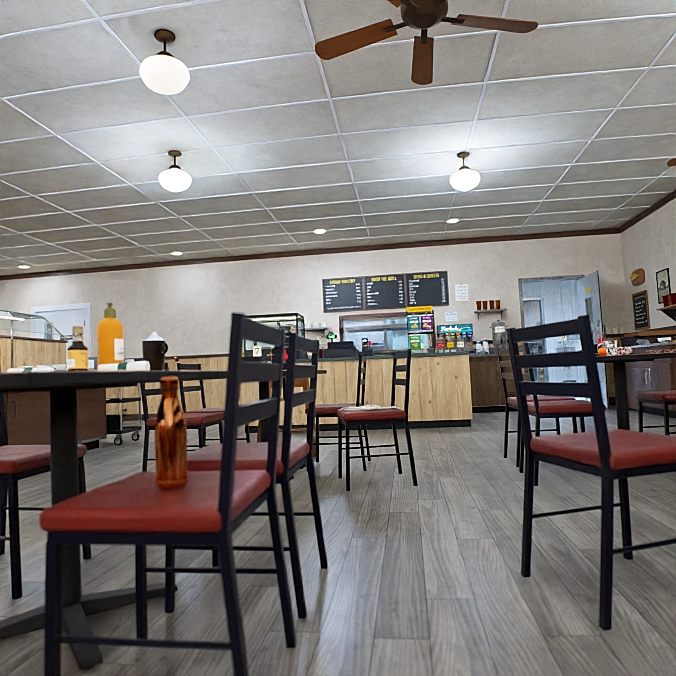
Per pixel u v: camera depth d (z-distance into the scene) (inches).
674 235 255.97
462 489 115.55
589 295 303.19
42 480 145.77
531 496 66.41
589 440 61.99
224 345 351.98
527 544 65.85
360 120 170.20
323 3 114.07
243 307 351.83
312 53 132.13
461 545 78.95
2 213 242.56
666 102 163.47
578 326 54.29
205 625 56.42
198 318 355.82
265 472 51.90
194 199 238.71
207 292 356.12
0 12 109.95
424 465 146.73
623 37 129.21
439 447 178.80
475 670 45.57
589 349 53.18
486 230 316.35
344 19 119.81
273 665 47.95
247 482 46.85
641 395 144.57
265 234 304.43
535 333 62.13
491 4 116.18
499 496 107.59
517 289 327.53
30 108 150.98
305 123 170.62
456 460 152.16
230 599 37.26
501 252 330.38
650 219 280.26
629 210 283.97
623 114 171.31
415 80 124.87
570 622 53.15
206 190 227.96
